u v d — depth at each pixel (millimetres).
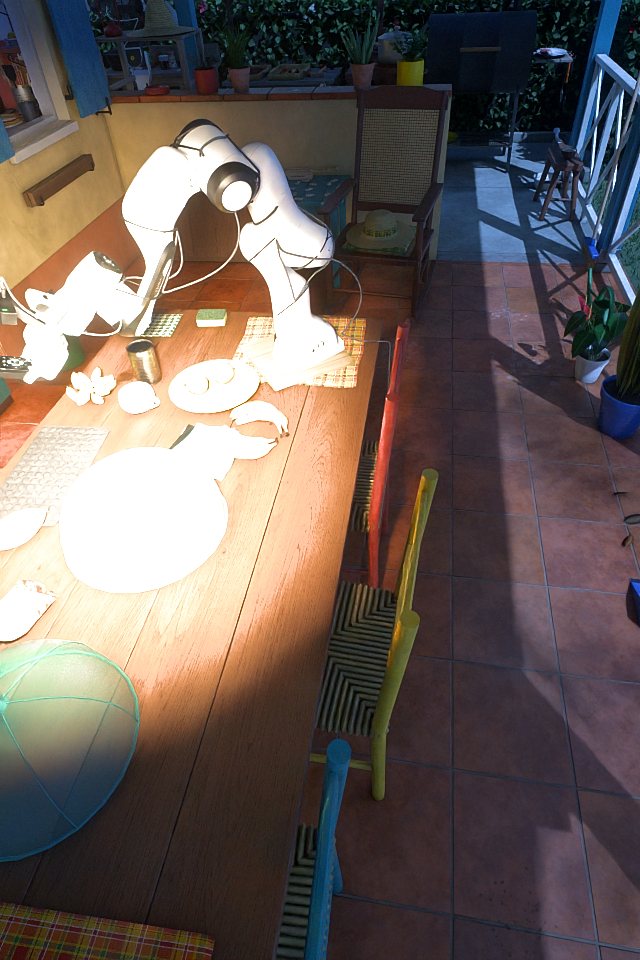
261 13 5634
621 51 4694
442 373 2953
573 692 1714
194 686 996
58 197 3256
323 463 1396
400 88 3000
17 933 746
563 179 4785
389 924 1337
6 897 787
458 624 1897
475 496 2314
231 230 3941
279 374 1656
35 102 3556
